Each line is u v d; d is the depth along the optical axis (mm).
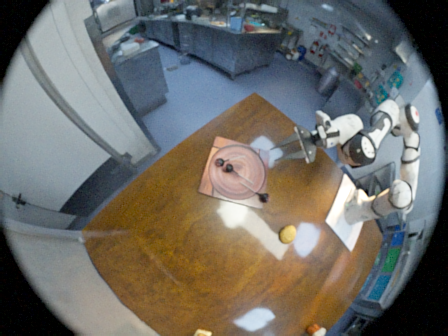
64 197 670
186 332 222
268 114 700
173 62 2447
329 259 379
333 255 385
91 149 732
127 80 1190
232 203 500
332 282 313
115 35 733
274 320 256
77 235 325
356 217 385
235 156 565
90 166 805
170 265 382
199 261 399
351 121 298
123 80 1151
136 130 1064
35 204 345
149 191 498
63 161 549
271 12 1218
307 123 1881
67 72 319
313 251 408
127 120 918
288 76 2459
